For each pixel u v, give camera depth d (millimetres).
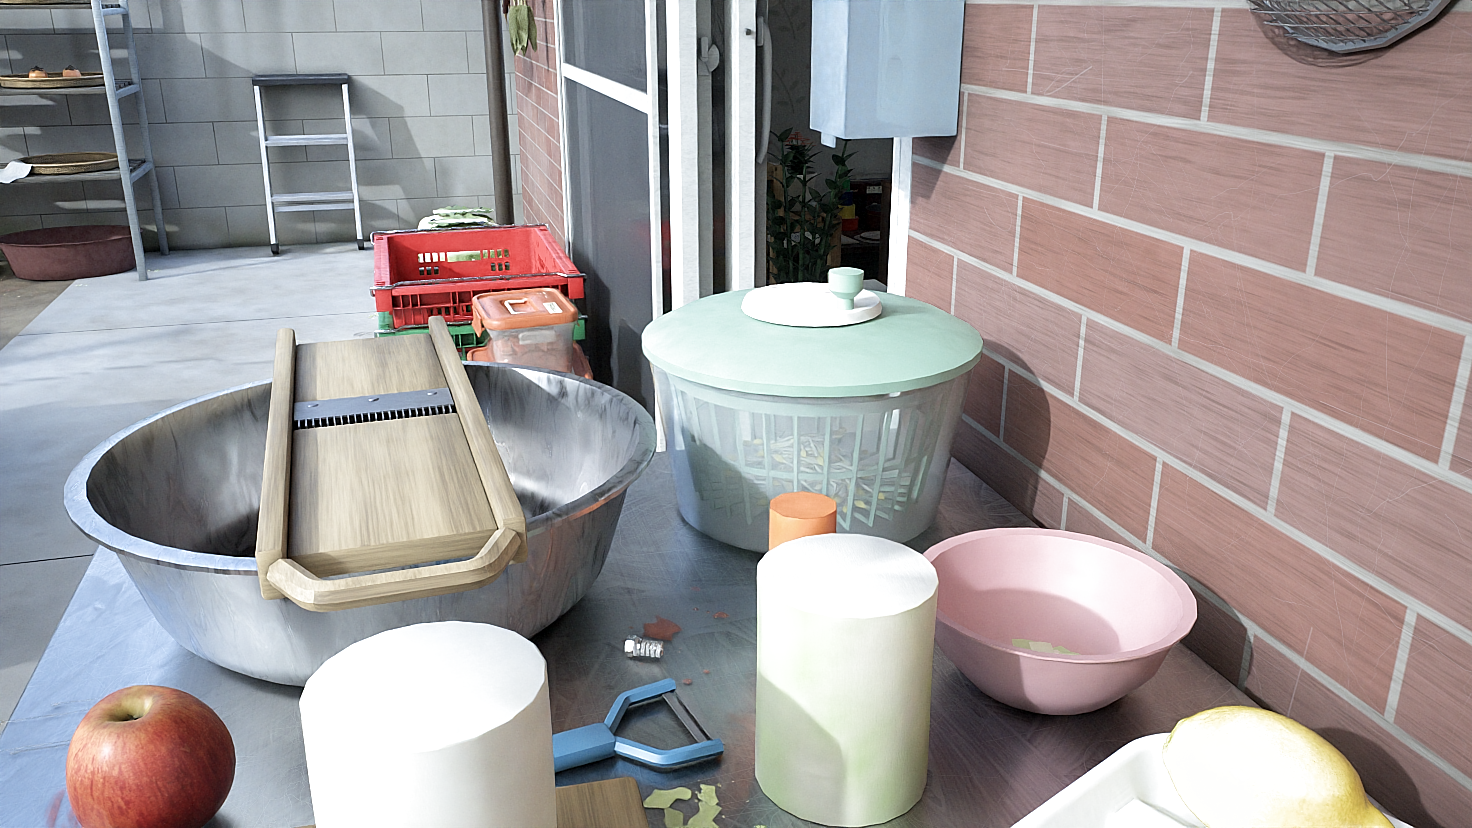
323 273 5095
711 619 724
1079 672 585
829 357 748
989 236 928
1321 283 594
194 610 606
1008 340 914
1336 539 601
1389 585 570
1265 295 634
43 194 5323
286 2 5344
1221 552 689
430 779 382
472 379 868
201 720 525
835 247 3185
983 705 637
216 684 656
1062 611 702
